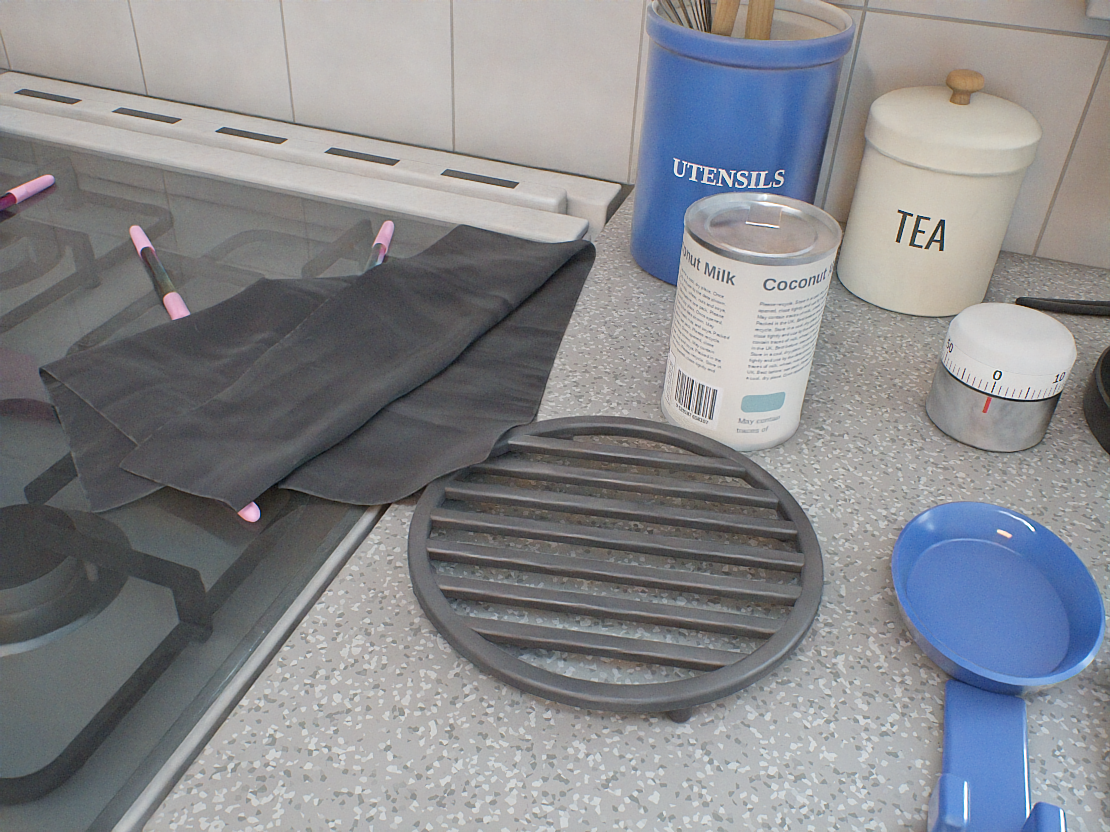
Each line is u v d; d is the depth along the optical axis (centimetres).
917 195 60.7
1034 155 60.5
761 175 61.2
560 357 59.2
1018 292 68.1
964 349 51.7
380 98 83.6
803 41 56.8
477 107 81.0
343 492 48.6
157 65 89.4
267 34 84.0
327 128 86.9
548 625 42.4
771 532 45.3
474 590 41.4
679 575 42.6
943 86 68.5
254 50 85.2
